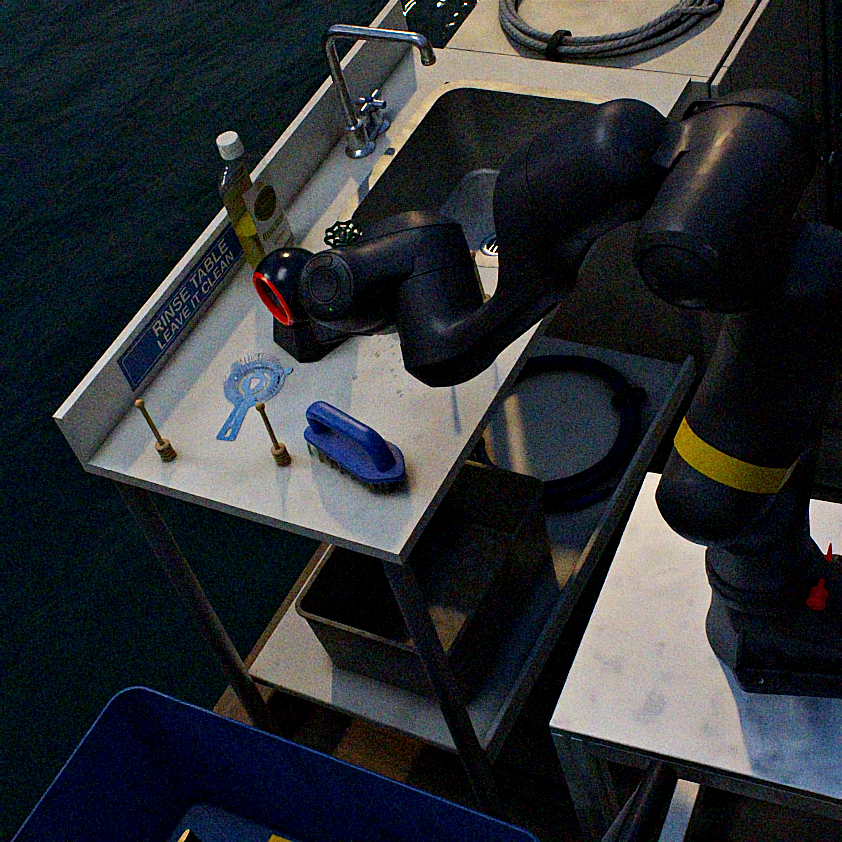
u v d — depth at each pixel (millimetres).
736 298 1286
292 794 2203
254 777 2228
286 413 2056
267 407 2072
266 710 2556
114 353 2077
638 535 1946
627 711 1782
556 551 2546
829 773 1678
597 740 1773
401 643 2295
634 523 1960
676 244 1258
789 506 1622
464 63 2500
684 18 2552
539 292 1454
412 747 2700
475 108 2476
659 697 1785
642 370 2774
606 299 2952
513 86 2426
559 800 2569
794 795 1695
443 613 2509
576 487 2592
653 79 2359
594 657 1840
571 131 1348
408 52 2557
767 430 1456
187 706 2161
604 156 1318
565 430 2720
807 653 1723
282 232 2213
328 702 2450
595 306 2983
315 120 2369
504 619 2435
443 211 2508
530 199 1390
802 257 1319
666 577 1894
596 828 1969
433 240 1589
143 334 2119
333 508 1924
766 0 2574
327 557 2438
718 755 1720
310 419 1947
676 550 1917
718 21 2554
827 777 1675
